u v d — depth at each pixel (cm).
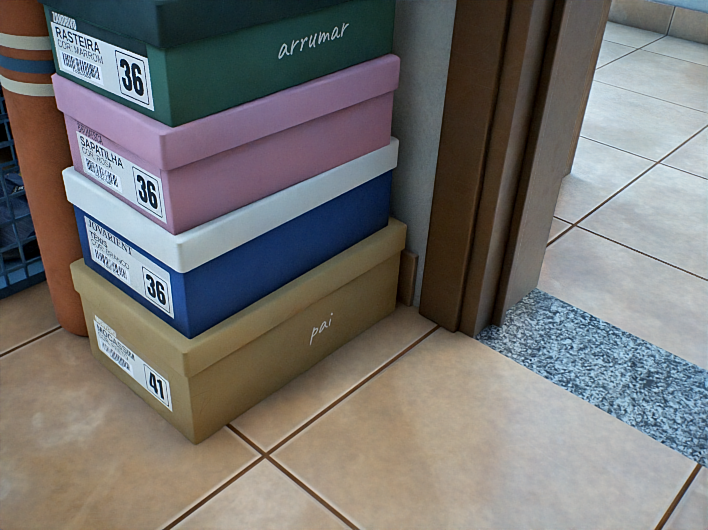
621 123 146.6
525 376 82.6
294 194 68.3
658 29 202.1
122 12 52.7
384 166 78.1
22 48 65.4
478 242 81.0
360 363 83.3
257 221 65.8
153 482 68.2
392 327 89.0
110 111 58.7
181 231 60.5
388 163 78.4
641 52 187.0
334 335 83.2
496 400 79.2
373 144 75.0
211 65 55.8
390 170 80.1
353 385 80.2
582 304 94.6
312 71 64.9
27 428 73.0
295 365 79.7
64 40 60.6
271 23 58.8
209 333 66.9
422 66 77.0
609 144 137.6
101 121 60.5
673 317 93.1
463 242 81.3
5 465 69.1
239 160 62.0
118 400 76.8
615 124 146.0
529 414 77.7
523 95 71.5
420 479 69.8
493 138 74.2
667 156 134.2
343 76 66.8
